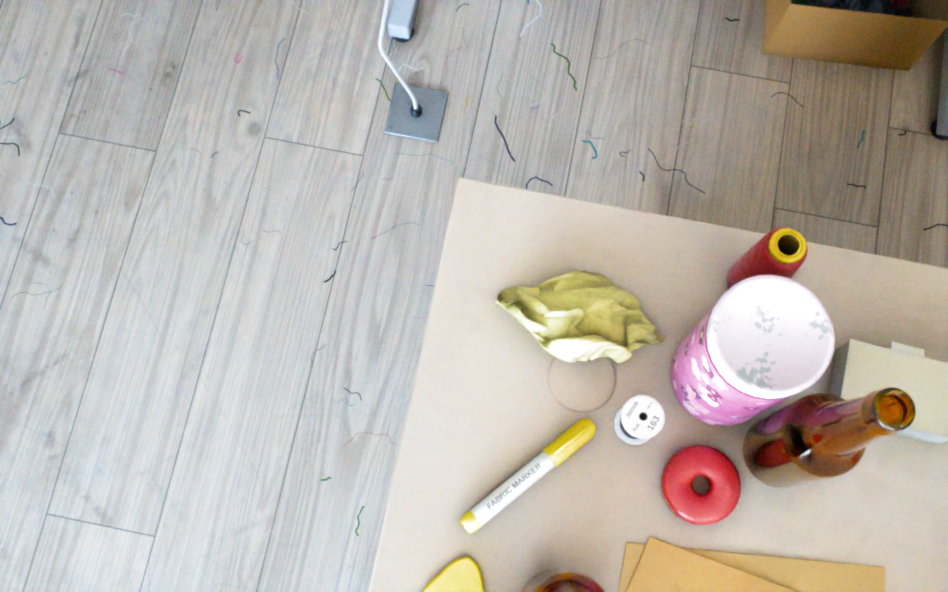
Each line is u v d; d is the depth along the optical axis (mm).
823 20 1722
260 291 1736
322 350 1709
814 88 1835
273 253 1754
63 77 1843
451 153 1803
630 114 1822
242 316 1725
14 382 1695
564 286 859
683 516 811
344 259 1751
